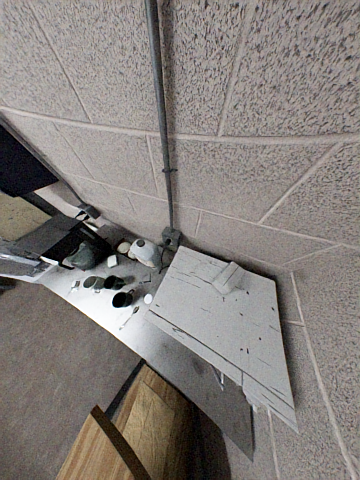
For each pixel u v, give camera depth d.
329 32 0.145
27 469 0.912
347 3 0.137
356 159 0.195
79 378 1.087
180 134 0.258
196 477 0.713
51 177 0.695
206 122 0.224
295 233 0.329
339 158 0.199
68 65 0.263
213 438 0.636
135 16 0.185
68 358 1.163
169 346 0.532
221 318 0.377
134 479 0.389
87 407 1.002
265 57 0.162
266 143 0.214
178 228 0.570
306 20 0.144
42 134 0.465
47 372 1.126
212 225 0.443
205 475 0.535
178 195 0.397
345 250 0.312
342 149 0.191
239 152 0.237
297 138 0.198
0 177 0.566
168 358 0.510
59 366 1.139
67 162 0.537
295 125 0.189
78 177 0.601
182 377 0.479
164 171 0.314
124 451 0.418
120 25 0.196
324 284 0.347
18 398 1.066
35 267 1.570
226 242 0.491
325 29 0.144
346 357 0.277
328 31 0.145
